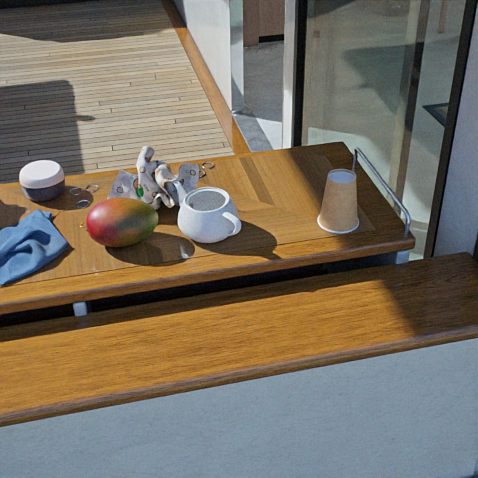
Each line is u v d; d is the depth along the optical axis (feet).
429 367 4.925
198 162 6.029
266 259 4.964
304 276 6.827
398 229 5.233
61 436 4.467
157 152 11.986
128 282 4.783
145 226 4.936
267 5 15.215
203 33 14.744
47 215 5.365
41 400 4.234
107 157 11.867
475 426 5.432
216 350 4.547
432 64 14.793
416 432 5.302
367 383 4.868
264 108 13.259
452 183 5.488
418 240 9.952
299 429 4.971
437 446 5.460
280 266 4.989
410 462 5.493
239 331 4.683
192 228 4.994
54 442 4.482
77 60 15.134
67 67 14.844
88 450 4.596
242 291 5.003
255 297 4.951
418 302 4.895
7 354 4.538
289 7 8.843
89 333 4.682
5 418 4.166
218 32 13.252
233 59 12.513
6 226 5.301
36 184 5.429
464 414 5.317
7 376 4.389
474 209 5.226
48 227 5.221
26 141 12.328
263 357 4.495
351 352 4.549
